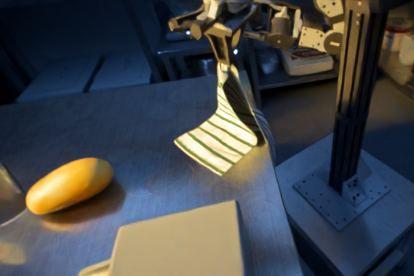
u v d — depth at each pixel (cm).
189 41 175.7
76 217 41.9
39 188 40.1
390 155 170.1
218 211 31.4
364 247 80.1
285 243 37.2
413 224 88.8
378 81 233.3
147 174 47.5
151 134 55.3
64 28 203.6
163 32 188.2
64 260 37.1
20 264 37.0
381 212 88.2
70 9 197.2
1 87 219.4
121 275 26.8
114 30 211.4
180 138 52.7
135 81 178.0
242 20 36.2
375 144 177.7
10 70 213.2
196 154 50.2
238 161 48.7
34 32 201.1
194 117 58.8
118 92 67.4
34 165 50.4
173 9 168.6
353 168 86.3
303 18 68.8
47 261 37.1
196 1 166.7
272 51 225.3
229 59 40.1
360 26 56.7
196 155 50.0
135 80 178.9
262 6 69.6
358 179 89.4
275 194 43.1
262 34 67.6
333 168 89.3
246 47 235.1
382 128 188.9
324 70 207.1
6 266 36.9
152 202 43.1
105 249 37.9
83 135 56.0
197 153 50.4
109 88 174.4
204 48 169.3
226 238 29.0
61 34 205.6
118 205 43.1
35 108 63.8
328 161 103.8
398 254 111.8
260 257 36.0
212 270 26.7
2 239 39.8
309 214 88.6
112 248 38.0
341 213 87.3
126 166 49.1
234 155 49.7
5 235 40.3
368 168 93.9
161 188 45.1
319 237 82.8
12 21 194.2
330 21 66.9
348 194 87.9
